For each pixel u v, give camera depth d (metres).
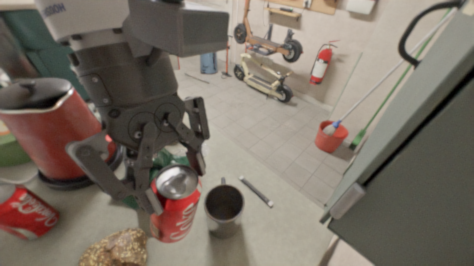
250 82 2.648
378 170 0.176
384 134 0.107
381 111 1.675
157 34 0.098
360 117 1.824
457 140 0.064
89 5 0.116
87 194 0.430
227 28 0.117
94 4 0.116
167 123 0.189
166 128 0.193
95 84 0.137
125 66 0.135
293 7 2.168
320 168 1.707
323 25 2.039
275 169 1.653
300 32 2.242
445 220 0.078
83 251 0.348
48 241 0.355
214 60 2.882
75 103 0.379
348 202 0.103
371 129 1.804
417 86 0.108
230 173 0.509
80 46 0.132
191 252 0.361
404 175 0.081
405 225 0.092
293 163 1.724
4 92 0.334
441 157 0.070
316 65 2.106
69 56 0.138
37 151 0.366
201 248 0.368
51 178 0.419
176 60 0.629
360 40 1.872
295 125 2.164
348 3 1.749
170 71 0.166
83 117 0.396
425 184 0.077
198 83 2.729
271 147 1.857
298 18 2.181
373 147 0.116
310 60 2.312
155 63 0.142
